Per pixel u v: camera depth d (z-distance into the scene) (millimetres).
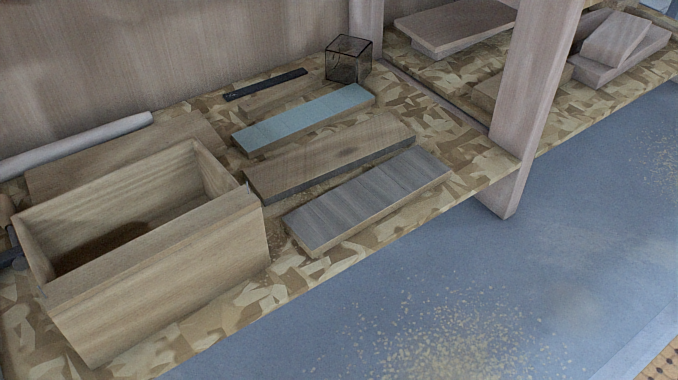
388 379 813
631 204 1083
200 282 691
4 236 817
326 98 1056
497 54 1213
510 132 932
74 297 566
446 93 1097
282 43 1159
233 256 704
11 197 882
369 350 850
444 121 1025
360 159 920
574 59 1123
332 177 908
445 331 873
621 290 927
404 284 944
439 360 835
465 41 1172
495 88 1041
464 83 1123
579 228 1036
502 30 1218
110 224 775
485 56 1206
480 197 1084
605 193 1107
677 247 997
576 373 814
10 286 747
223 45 1073
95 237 771
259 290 740
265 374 821
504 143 957
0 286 747
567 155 1199
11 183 908
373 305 912
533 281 945
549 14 761
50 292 571
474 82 1126
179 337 687
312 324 886
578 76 1120
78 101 959
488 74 1149
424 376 816
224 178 726
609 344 850
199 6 992
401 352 845
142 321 660
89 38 904
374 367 828
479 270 964
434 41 1152
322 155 924
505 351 845
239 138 965
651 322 877
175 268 644
